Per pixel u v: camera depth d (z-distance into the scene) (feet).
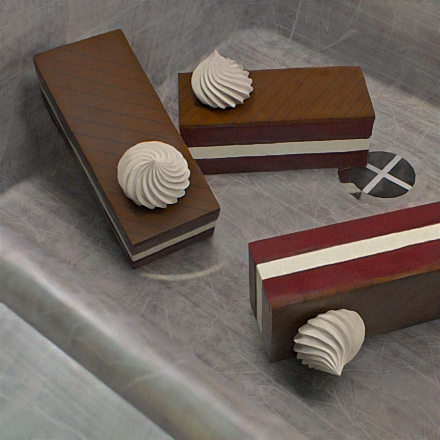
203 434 0.261
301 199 1.276
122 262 1.165
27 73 1.139
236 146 1.249
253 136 1.232
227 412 0.265
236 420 0.263
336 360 0.943
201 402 0.267
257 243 0.980
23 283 0.299
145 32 1.324
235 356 1.061
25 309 0.297
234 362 1.054
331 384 1.038
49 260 0.314
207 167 1.285
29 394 0.266
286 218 1.245
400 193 1.295
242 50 1.560
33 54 1.129
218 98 1.188
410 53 1.386
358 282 0.947
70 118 1.059
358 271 0.957
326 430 0.991
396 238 0.999
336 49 1.507
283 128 1.224
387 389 1.036
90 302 0.294
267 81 1.275
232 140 1.234
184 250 1.188
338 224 1.010
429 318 1.101
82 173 1.170
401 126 1.419
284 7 1.520
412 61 1.396
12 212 1.224
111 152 1.062
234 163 1.285
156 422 0.270
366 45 1.445
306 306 0.935
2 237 0.314
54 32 1.140
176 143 1.095
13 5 1.047
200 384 0.272
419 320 1.095
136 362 0.277
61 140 1.291
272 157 1.284
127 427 0.259
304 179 1.309
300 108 1.230
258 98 1.243
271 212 1.252
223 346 1.071
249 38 1.586
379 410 1.014
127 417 0.262
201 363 0.290
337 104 1.242
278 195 1.280
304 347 0.950
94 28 1.209
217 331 1.087
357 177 1.316
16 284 0.298
